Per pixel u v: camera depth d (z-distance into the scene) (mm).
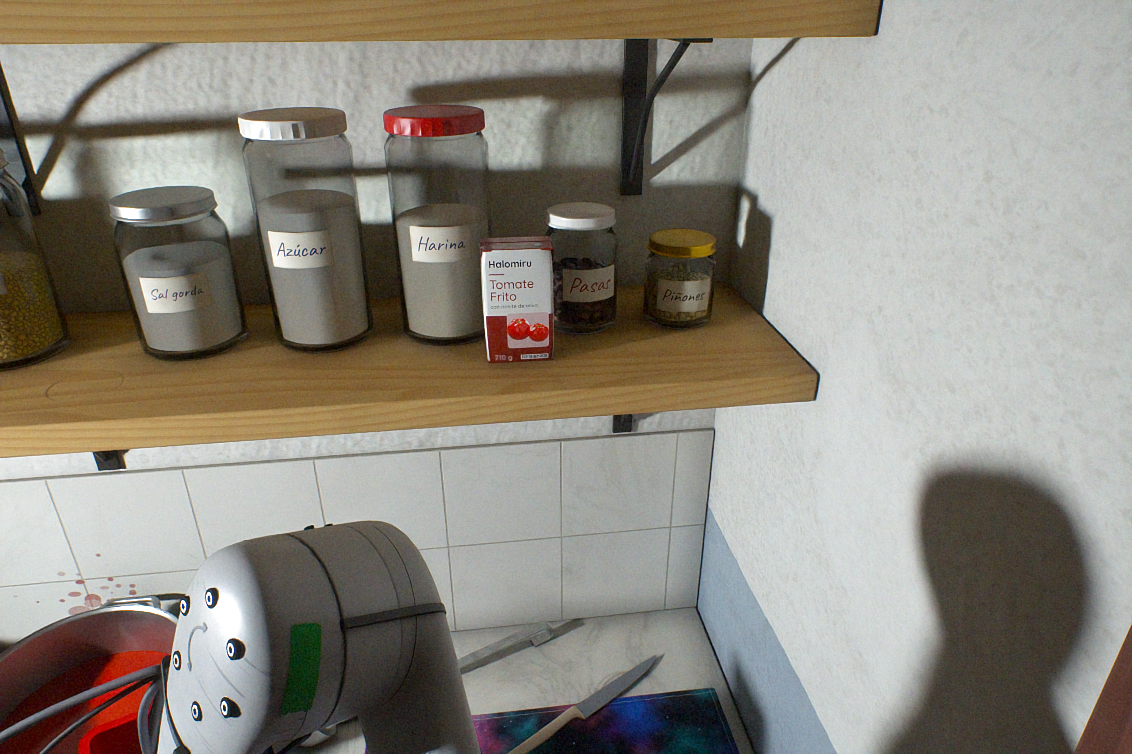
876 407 583
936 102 487
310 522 954
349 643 331
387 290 841
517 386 651
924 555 532
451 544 999
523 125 783
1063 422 399
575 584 1059
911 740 564
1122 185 354
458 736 349
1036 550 424
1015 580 443
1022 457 431
